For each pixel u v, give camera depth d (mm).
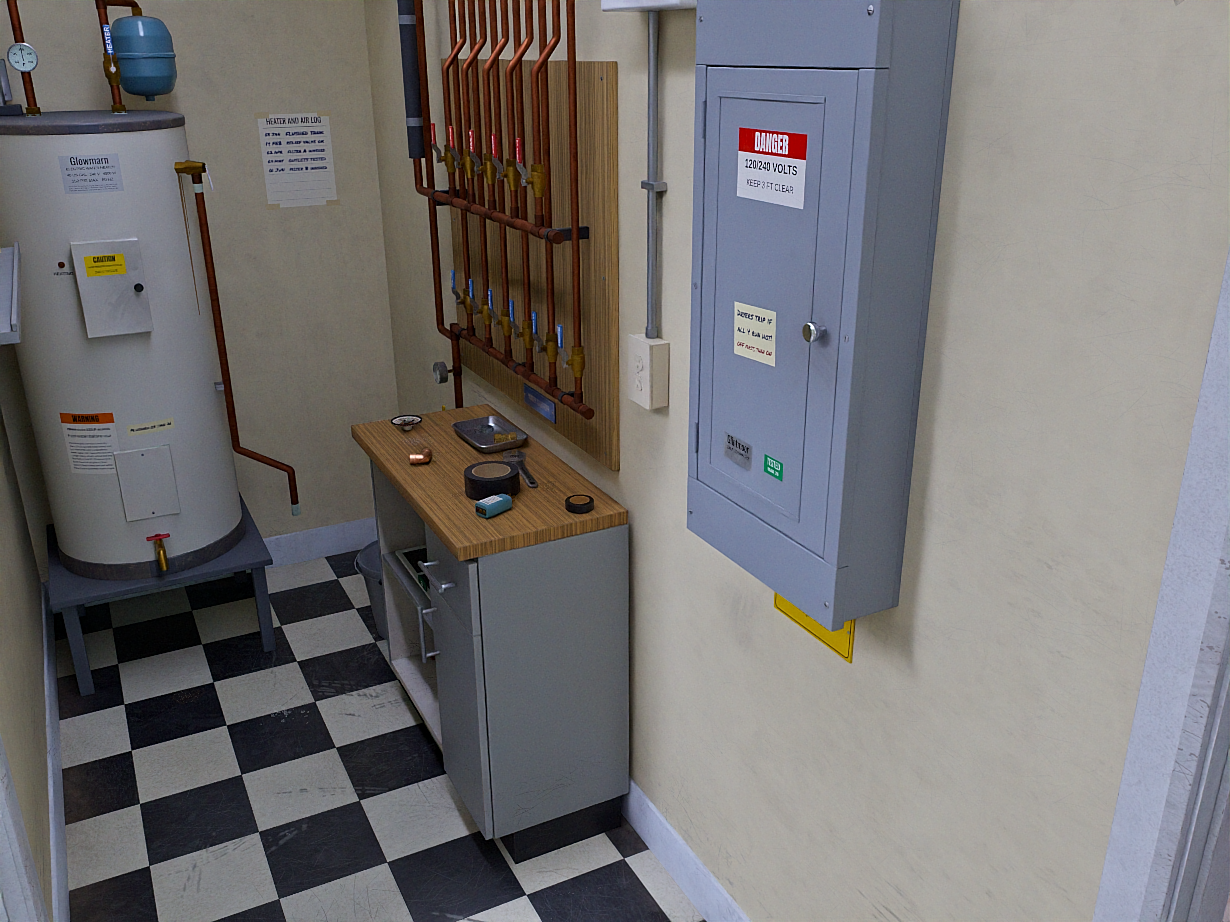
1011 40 1160
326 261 3480
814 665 1712
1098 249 1108
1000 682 1346
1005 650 1328
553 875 2330
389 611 2895
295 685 3032
